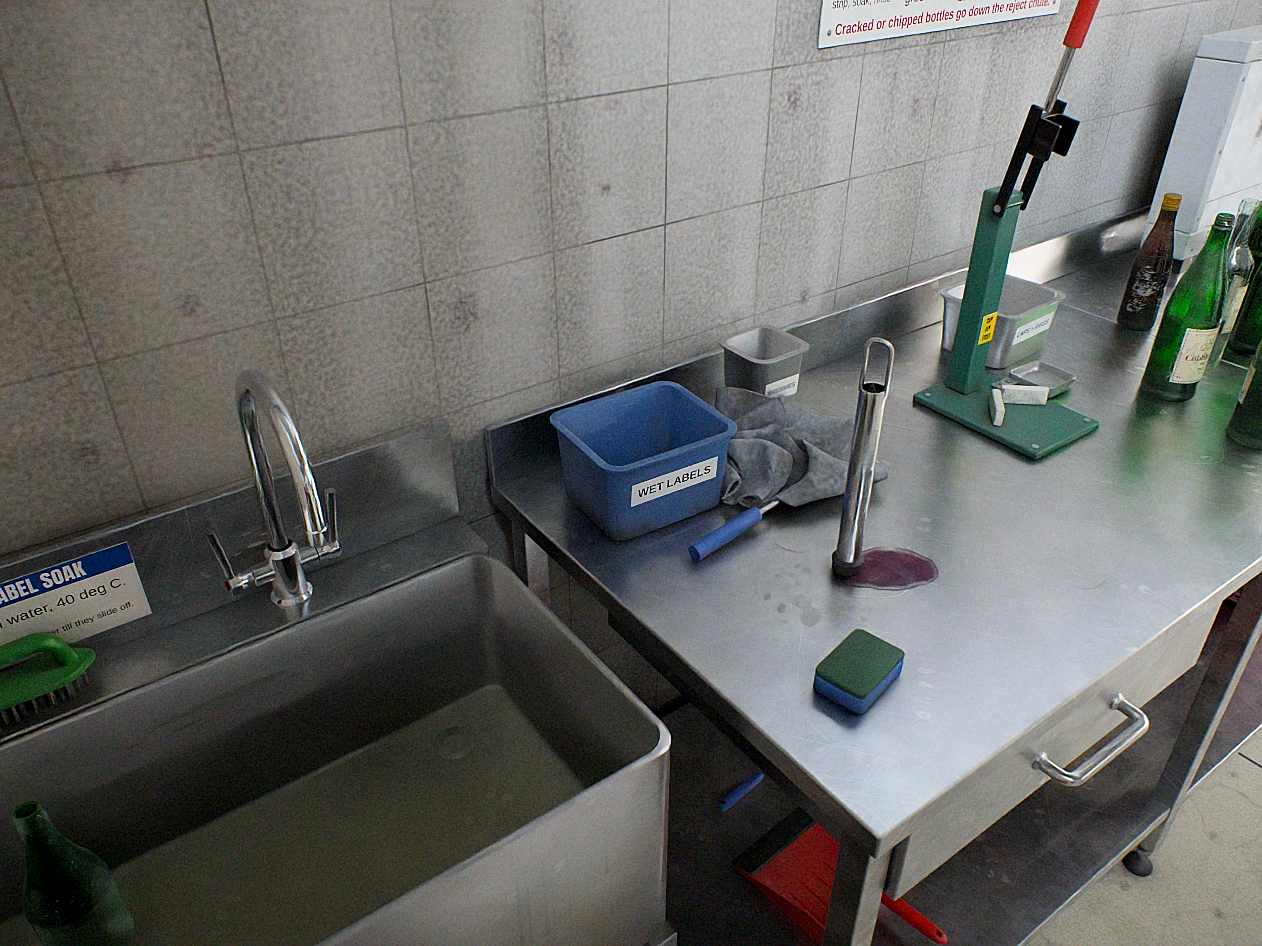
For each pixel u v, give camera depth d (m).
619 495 1.280
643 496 1.301
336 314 1.227
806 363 1.756
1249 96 1.977
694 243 1.528
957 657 1.143
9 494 1.091
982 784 1.063
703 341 1.637
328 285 1.203
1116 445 1.545
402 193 1.207
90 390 1.093
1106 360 1.800
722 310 1.631
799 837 1.725
